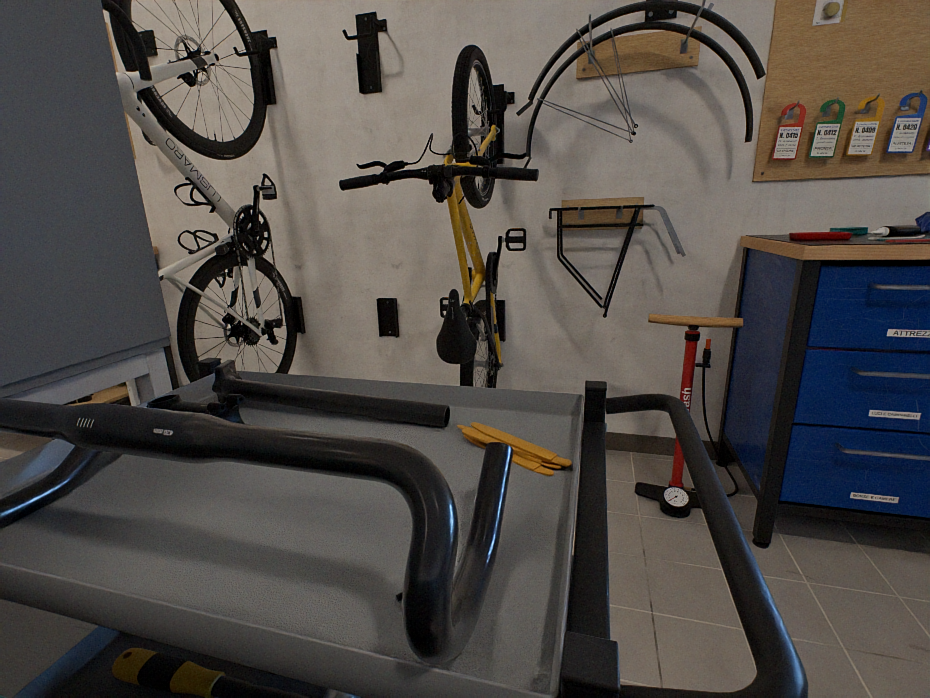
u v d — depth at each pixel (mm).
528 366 2031
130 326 887
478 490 364
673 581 1294
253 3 1924
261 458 269
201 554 363
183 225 2321
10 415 325
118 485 465
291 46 1930
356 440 259
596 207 1629
